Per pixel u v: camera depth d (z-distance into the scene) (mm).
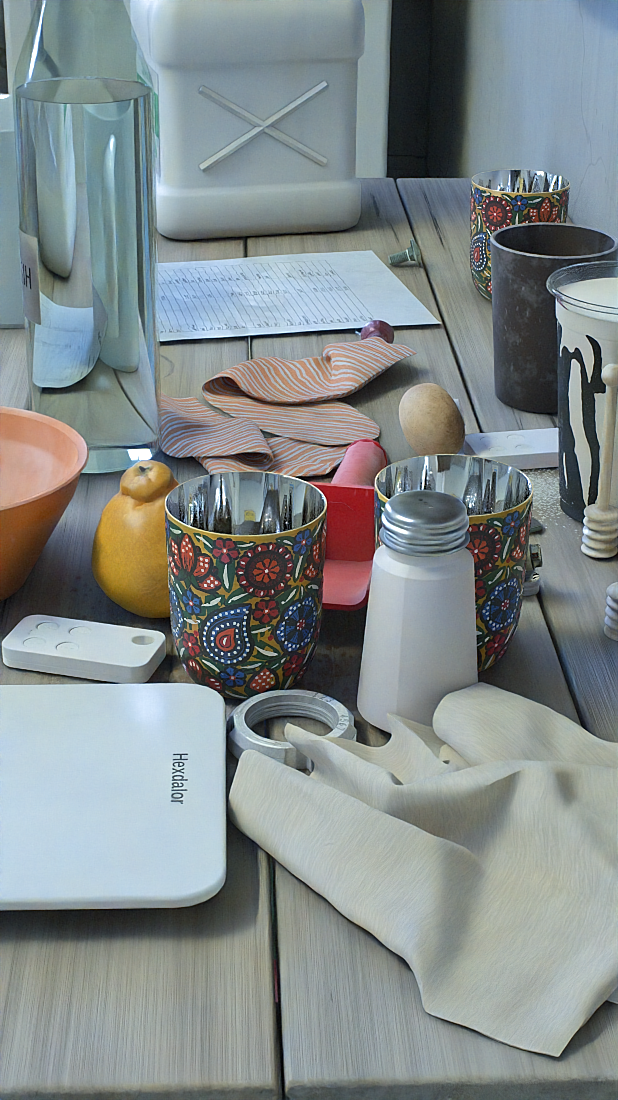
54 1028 674
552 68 1807
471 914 724
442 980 690
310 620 874
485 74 2270
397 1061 658
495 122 2189
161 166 1592
